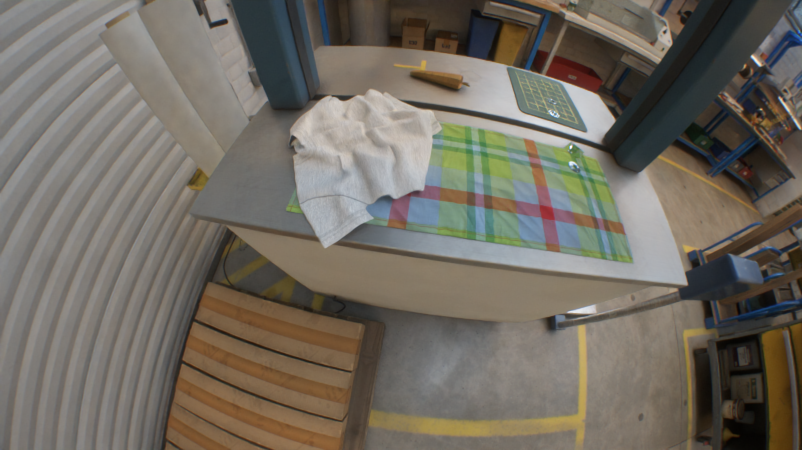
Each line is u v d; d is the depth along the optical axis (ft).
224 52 2.764
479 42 5.411
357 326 2.371
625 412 2.349
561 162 1.153
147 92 1.055
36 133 0.646
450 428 2.488
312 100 1.411
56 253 0.966
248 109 3.800
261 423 1.800
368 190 0.986
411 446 2.370
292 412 1.897
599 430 2.278
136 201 1.896
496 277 1.205
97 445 0.920
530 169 1.107
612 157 1.234
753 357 1.431
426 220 0.940
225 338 2.192
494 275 1.180
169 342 2.392
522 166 1.114
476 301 1.811
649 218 1.007
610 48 4.359
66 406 0.763
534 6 3.583
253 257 3.541
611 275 0.840
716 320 2.606
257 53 0.946
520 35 4.910
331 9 5.639
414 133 1.069
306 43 1.099
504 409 2.588
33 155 0.656
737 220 4.565
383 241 0.894
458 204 0.983
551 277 1.099
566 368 2.813
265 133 1.192
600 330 3.063
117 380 1.465
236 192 0.990
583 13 3.738
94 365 1.222
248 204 0.959
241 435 1.703
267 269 3.459
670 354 2.706
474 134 1.212
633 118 1.019
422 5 5.758
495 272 1.136
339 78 1.487
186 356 2.024
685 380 2.398
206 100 1.179
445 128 1.223
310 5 4.556
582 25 3.665
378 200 0.979
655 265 0.862
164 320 2.340
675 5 2.929
